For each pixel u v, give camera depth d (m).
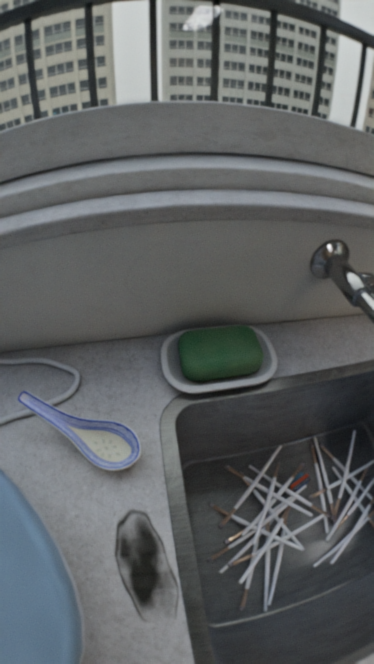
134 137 0.230
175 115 0.217
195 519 0.376
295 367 0.304
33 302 0.269
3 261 0.224
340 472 0.412
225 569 0.306
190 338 0.292
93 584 0.158
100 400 0.277
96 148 0.231
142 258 0.254
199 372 0.270
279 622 0.222
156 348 0.323
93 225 0.207
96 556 0.175
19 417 0.255
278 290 0.310
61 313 0.289
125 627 0.133
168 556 0.179
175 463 0.233
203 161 0.233
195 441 0.368
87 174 0.212
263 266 0.280
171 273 0.272
